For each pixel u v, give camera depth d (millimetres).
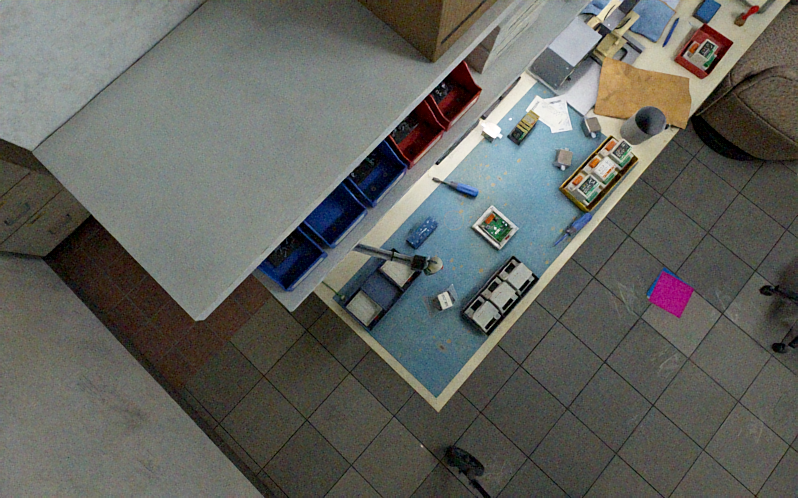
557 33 809
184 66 414
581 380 1949
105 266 2034
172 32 421
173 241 381
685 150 2169
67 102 393
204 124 403
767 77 1667
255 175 393
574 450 1892
